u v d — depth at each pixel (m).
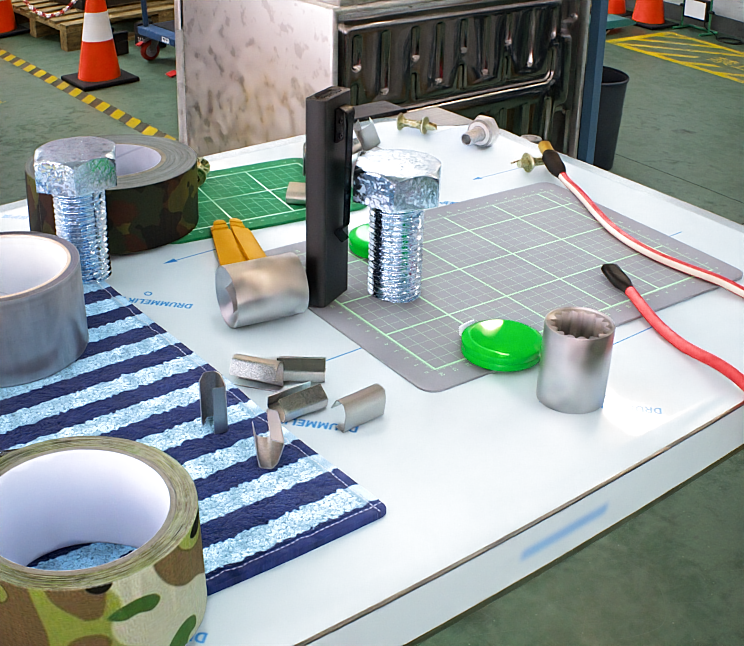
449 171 0.940
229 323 0.672
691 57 5.452
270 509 0.503
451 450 0.560
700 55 5.516
